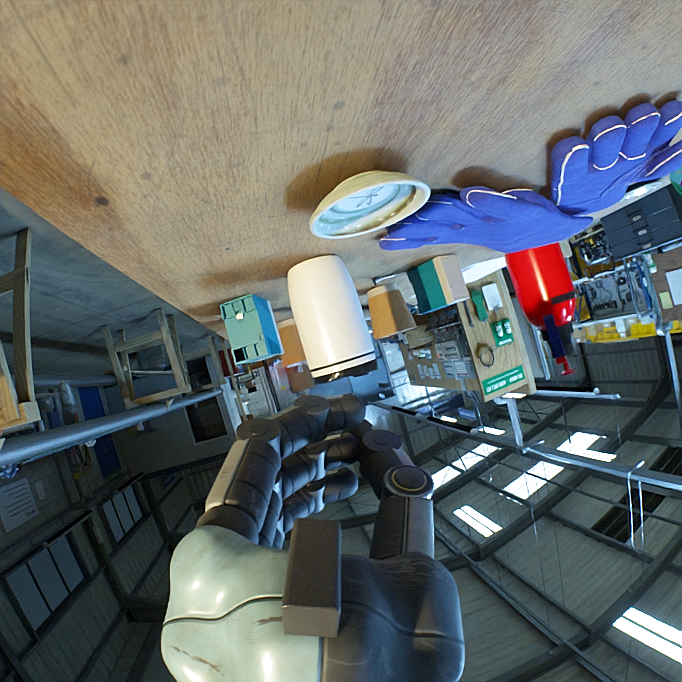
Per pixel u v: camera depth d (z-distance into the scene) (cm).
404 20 11.7
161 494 975.4
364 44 12.8
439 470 1271.7
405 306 82.9
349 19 11.2
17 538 343.6
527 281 70.5
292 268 44.2
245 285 46.2
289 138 18.4
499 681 315.2
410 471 19.4
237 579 9.8
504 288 427.2
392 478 19.2
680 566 358.1
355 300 44.2
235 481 14.3
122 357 347.4
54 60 7.9
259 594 9.0
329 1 10.1
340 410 21.6
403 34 12.5
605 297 725.3
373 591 9.7
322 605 7.4
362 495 1270.0
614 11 11.1
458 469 1177.7
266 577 9.5
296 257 41.3
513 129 23.4
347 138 20.1
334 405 21.7
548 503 720.0
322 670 7.3
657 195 199.3
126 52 9.2
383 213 30.8
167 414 825.1
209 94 13.1
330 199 23.6
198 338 584.5
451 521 878.9
